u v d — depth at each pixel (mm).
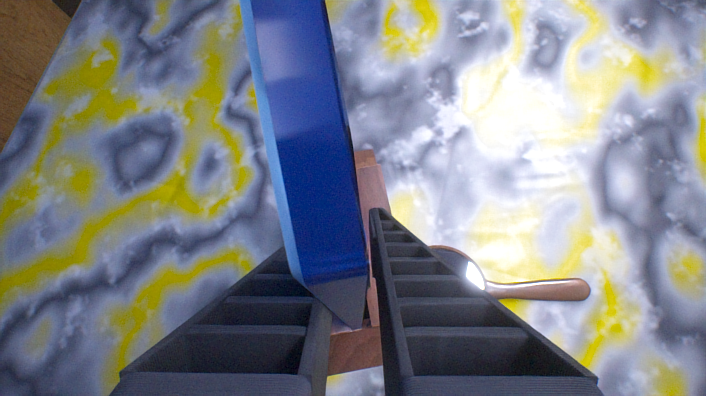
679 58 525
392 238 103
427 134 524
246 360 60
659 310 442
